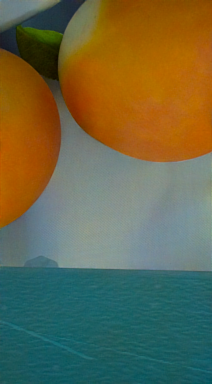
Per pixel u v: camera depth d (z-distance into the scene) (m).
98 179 0.329
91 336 0.052
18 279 0.058
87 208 0.331
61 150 0.324
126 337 0.052
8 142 0.267
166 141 0.279
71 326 0.053
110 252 0.336
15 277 0.058
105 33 0.272
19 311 0.055
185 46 0.265
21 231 0.329
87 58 0.277
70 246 0.333
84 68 0.278
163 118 0.273
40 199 0.327
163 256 0.340
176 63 0.266
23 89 0.273
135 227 0.336
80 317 0.054
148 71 0.268
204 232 0.340
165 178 0.333
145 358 0.050
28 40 0.298
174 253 0.340
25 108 0.271
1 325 0.053
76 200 0.330
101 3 0.276
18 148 0.269
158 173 0.332
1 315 0.054
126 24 0.269
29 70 0.282
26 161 0.271
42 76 0.317
